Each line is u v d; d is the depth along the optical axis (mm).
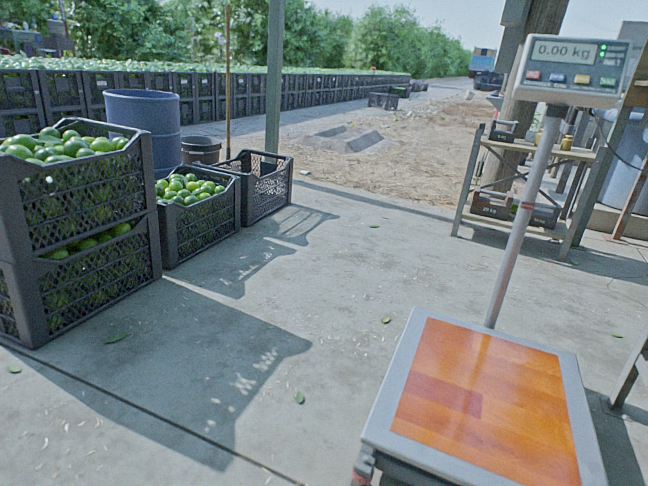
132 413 1062
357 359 1332
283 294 1648
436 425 958
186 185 2042
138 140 1410
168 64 5072
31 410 1045
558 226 2307
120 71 3761
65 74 3348
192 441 1004
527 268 2088
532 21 2651
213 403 1115
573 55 1041
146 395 1119
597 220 2694
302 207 2606
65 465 922
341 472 966
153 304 1504
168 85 4380
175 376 1192
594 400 1266
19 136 1279
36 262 1175
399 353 1184
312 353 1338
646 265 2268
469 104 11500
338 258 1990
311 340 1399
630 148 2575
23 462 920
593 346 1524
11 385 1111
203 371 1220
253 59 13795
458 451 899
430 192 3162
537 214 2261
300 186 3016
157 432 1018
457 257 2131
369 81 10468
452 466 865
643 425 1193
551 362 1211
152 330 1370
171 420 1054
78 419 1032
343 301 1642
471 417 990
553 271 2085
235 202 2069
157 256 1620
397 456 887
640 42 7341
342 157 4022
